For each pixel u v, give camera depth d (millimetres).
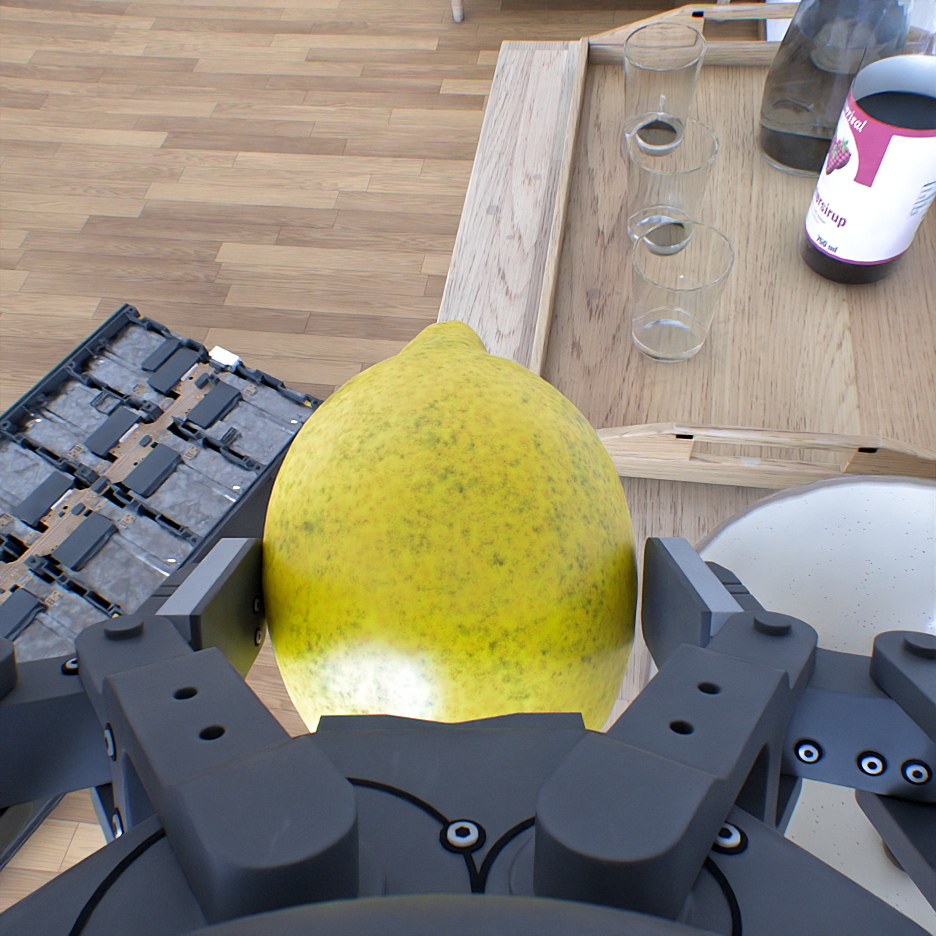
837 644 454
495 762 85
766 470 503
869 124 497
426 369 150
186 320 1778
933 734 96
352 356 1687
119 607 1267
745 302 599
